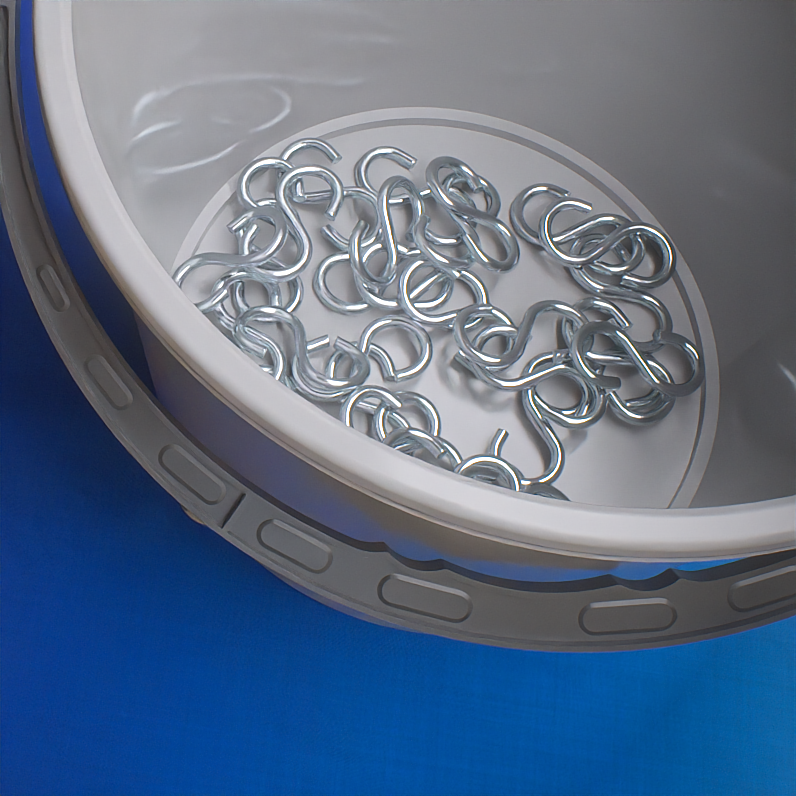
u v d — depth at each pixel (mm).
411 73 621
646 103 587
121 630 560
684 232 606
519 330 586
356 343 597
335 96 624
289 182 611
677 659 556
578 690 552
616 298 611
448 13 589
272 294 601
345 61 606
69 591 566
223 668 554
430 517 335
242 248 598
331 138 641
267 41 569
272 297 600
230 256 594
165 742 543
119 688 551
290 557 405
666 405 581
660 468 581
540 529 326
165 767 540
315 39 586
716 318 596
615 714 548
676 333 591
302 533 404
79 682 552
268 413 337
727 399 580
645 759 542
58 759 541
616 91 594
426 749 543
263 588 566
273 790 537
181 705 549
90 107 409
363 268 584
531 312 590
